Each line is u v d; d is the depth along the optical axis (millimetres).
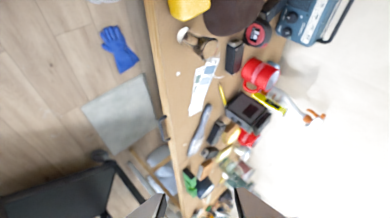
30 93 983
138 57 1308
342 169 952
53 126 1164
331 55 731
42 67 957
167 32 384
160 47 395
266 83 632
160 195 169
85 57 1073
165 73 442
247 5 420
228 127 864
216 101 680
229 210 1954
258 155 1399
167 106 527
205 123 679
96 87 1219
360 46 653
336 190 1046
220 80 621
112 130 1499
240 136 1004
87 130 1349
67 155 1348
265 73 633
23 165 1167
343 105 794
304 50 794
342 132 856
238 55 549
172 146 679
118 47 1155
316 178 1108
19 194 1048
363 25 619
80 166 1485
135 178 2113
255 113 693
